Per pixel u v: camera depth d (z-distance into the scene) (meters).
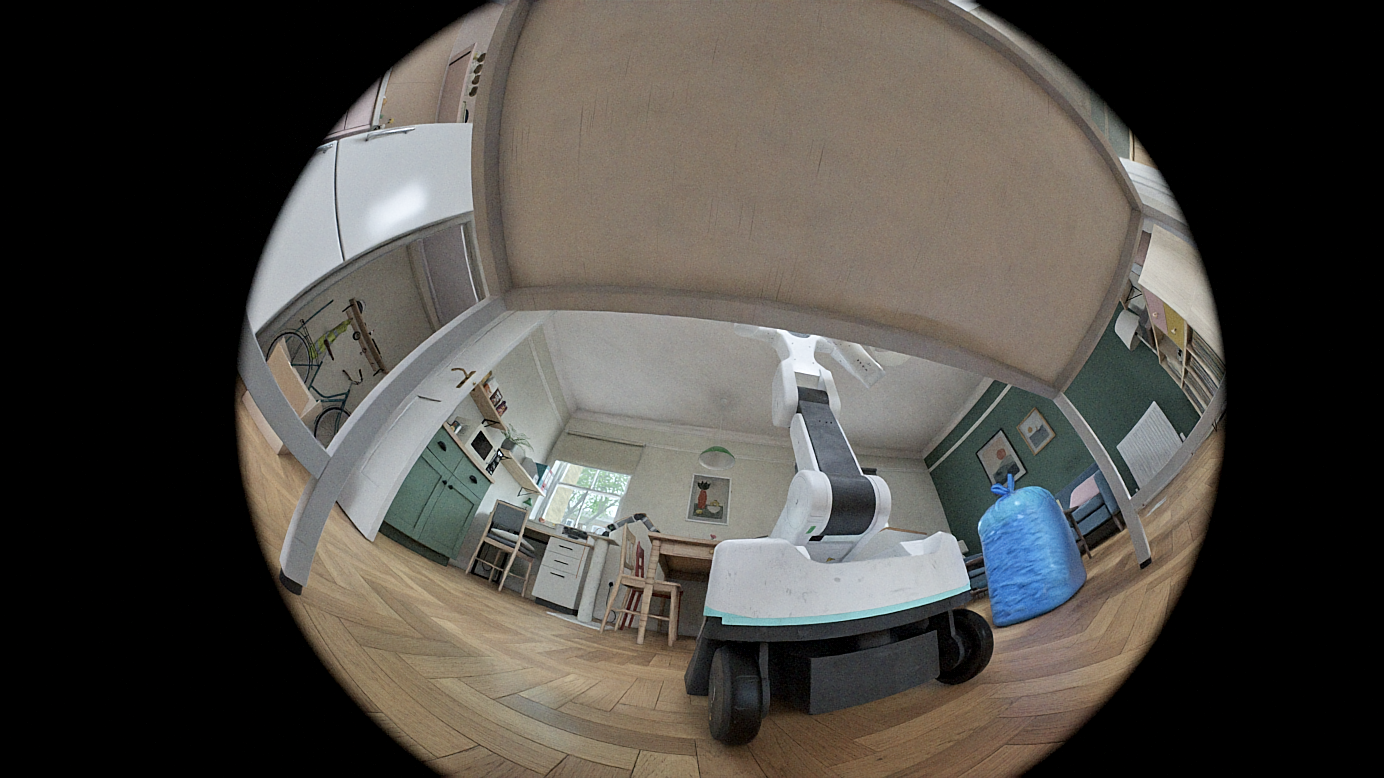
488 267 0.366
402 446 0.674
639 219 0.367
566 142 0.248
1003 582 0.516
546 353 2.925
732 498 3.292
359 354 1.251
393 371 0.210
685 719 0.231
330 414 0.839
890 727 0.134
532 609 1.134
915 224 0.330
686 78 0.184
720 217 0.365
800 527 0.516
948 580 0.317
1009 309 0.395
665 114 0.234
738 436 4.018
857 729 0.156
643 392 3.540
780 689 0.295
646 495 3.141
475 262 1.444
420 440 0.716
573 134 0.239
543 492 2.710
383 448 0.622
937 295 0.415
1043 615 0.282
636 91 0.195
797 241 0.386
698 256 0.415
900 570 0.325
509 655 0.287
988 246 0.317
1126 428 0.743
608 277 0.442
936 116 0.171
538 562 2.207
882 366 3.011
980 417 3.037
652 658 0.733
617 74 0.163
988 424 2.863
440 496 1.099
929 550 0.403
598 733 0.128
